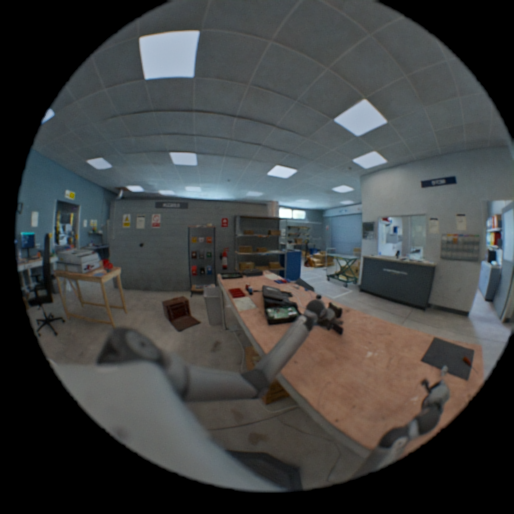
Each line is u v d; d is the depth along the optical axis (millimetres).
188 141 1997
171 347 1158
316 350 550
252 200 6952
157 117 1216
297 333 417
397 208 2444
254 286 1470
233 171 3517
